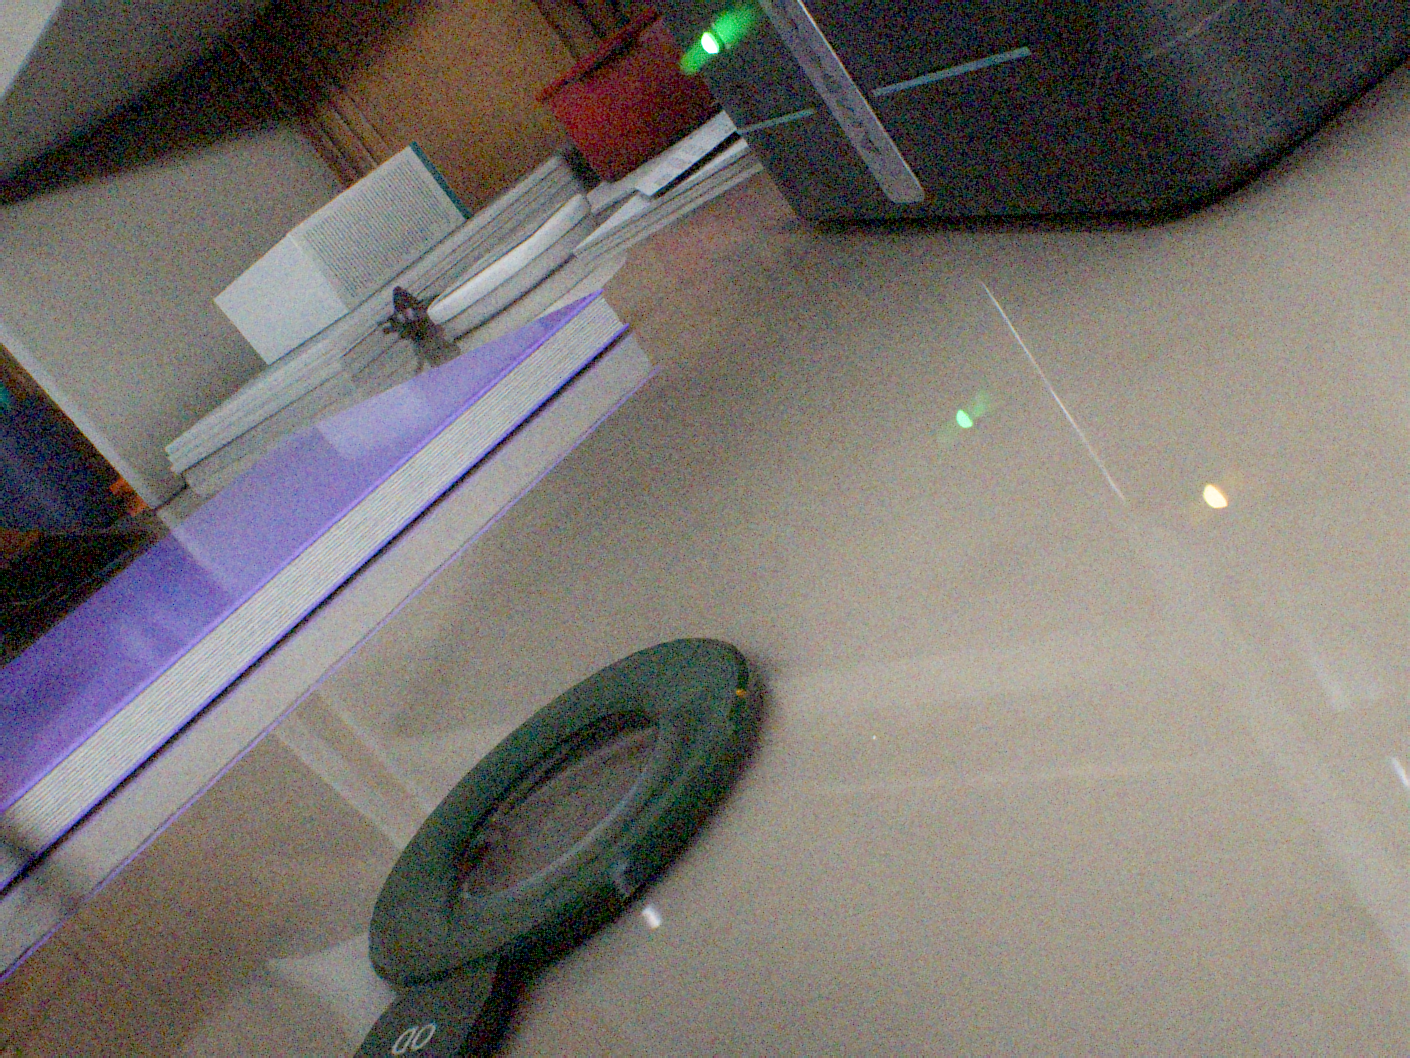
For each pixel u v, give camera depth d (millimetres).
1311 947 60
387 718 174
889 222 228
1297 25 132
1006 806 82
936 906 78
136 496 1047
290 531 282
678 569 152
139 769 240
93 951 170
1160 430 109
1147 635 87
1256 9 131
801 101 213
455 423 276
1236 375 109
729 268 284
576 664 147
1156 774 76
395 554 255
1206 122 134
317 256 663
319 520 270
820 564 129
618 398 246
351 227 674
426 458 272
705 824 102
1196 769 74
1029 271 162
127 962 159
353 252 673
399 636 204
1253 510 91
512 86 761
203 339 799
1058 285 151
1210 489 97
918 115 178
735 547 147
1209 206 143
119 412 762
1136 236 149
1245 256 126
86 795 236
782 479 155
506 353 301
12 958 191
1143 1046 62
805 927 84
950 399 143
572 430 248
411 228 692
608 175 596
